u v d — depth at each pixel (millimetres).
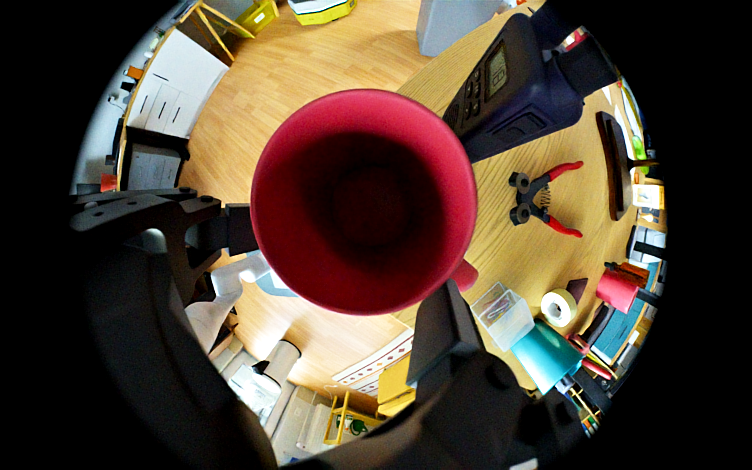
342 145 76
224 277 324
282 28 582
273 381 762
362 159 109
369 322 1025
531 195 111
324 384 1286
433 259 59
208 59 443
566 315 93
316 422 958
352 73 699
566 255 125
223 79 716
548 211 119
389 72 680
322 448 700
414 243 91
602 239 105
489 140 58
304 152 62
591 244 113
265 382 749
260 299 1089
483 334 158
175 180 968
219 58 642
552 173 99
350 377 1198
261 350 1267
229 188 921
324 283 65
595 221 104
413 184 106
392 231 138
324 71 703
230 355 1082
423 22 397
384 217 136
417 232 97
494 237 134
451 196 54
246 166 877
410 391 723
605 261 109
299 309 1061
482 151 72
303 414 1030
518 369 174
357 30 594
